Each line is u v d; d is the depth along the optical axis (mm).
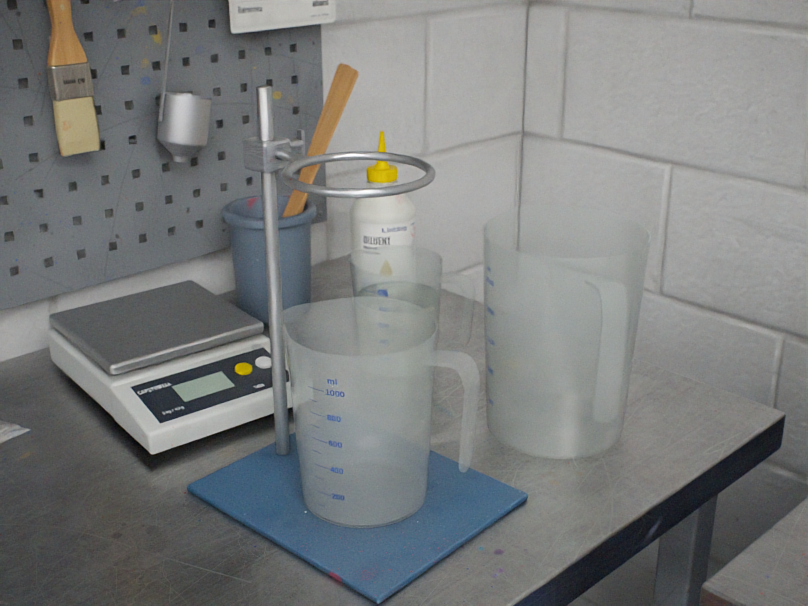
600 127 1517
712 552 1578
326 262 1367
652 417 968
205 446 918
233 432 942
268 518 803
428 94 1461
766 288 1391
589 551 776
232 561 762
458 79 1491
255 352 1000
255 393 946
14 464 890
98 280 1141
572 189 1586
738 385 1464
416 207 1504
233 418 928
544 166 1614
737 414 973
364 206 1160
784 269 1364
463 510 813
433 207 1530
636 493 847
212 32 1157
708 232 1433
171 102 1093
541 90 1578
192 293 1090
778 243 1361
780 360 1408
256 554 770
